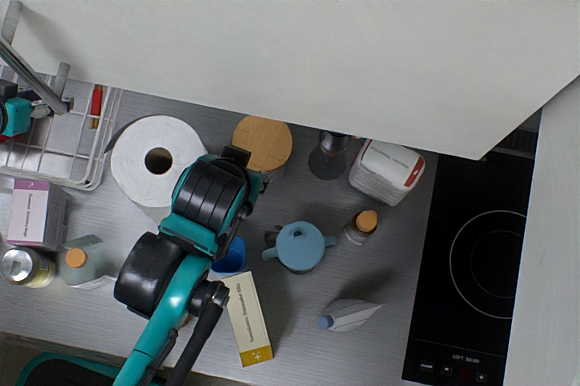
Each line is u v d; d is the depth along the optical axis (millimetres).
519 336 494
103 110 1258
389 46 484
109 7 516
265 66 569
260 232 1342
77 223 1341
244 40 525
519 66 473
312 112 660
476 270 1330
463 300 1319
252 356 1104
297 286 1324
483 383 1292
